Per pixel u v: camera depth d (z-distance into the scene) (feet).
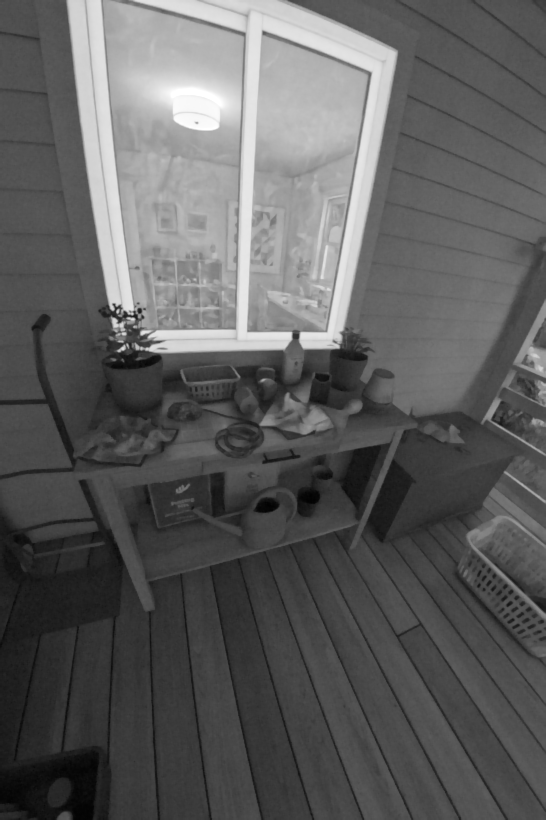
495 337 5.842
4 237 2.486
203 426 2.983
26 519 4.198
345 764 2.727
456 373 6.028
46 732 2.647
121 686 3.103
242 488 4.332
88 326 3.170
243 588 4.287
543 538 5.597
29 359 3.115
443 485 4.884
